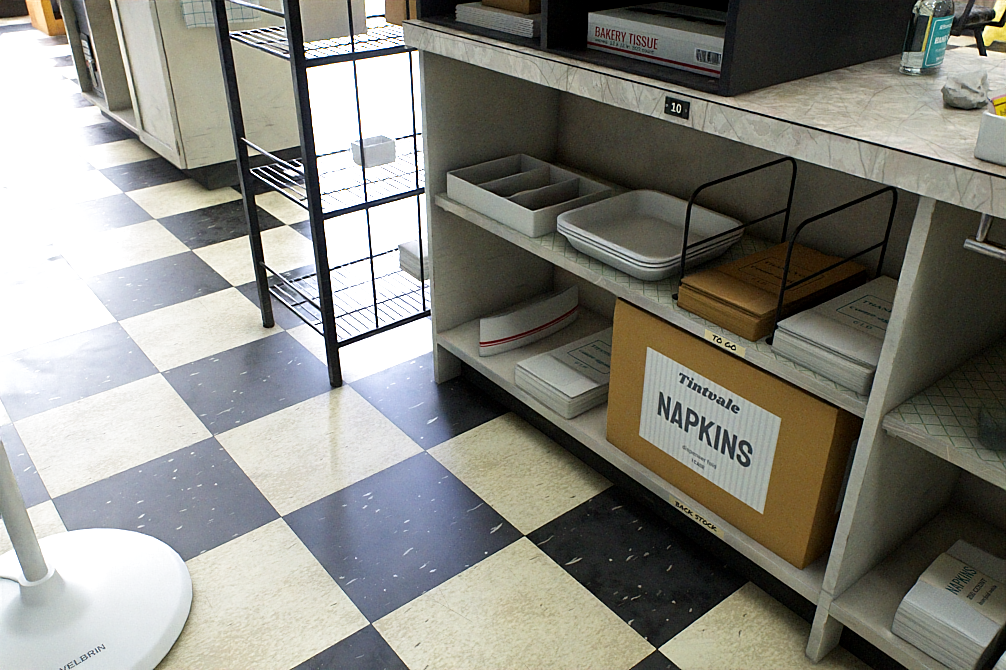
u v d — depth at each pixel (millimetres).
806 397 1120
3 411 1798
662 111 1111
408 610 1329
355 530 1484
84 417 1778
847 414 1109
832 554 1147
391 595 1356
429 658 1251
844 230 1355
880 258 1286
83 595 1287
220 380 1900
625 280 1344
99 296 2253
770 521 1241
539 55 1266
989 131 827
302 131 1594
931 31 1117
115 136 3483
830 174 1343
